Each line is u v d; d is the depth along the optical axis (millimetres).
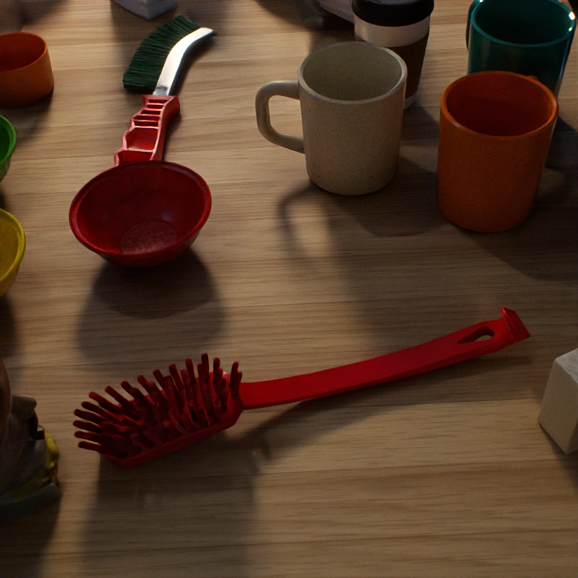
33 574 478
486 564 470
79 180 709
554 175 686
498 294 603
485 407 540
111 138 746
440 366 554
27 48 805
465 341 564
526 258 626
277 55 822
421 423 534
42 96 786
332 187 675
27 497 492
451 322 588
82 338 593
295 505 500
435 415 537
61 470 523
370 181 668
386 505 497
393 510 495
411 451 521
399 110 637
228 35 851
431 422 534
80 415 514
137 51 838
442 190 641
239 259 638
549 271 616
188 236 597
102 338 592
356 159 648
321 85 678
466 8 865
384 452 521
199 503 503
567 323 583
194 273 631
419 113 750
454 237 644
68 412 551
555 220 651
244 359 574
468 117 650
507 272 617
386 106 620
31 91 774
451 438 525
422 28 687
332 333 586
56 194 698
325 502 500
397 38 683
